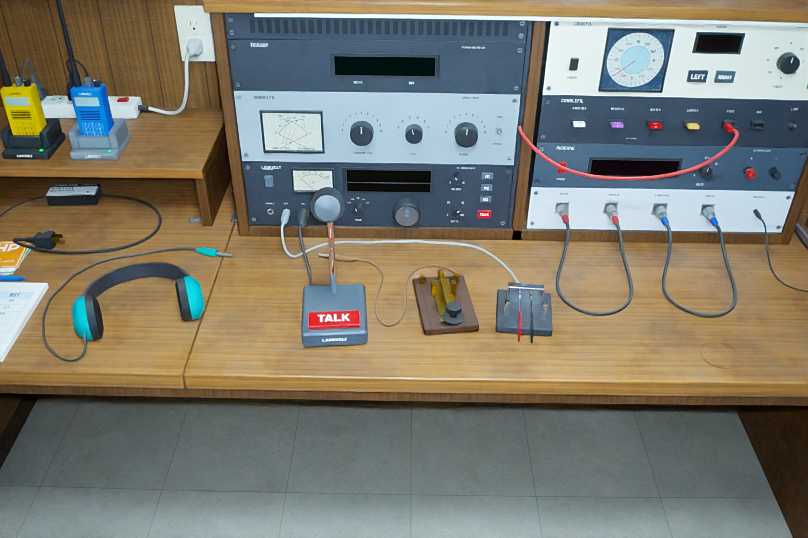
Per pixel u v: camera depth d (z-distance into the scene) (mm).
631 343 1237
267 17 1235
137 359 1195
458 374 1176
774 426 1902
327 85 1301
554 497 1892
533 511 1858
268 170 1396
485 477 1941
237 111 1330
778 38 1243
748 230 1457
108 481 1916
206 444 2018
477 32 1245
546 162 1380
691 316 1293
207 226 1504
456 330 1246
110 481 1916
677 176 1391
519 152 1375
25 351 1207
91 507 1852
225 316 1282
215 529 1808
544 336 1249
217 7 1215
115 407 2121
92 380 1180
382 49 1264
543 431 2066
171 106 1671
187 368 1181
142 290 1337
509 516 1846
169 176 1429
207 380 1177
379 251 1440
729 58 1264
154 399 2147
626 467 1969
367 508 1862
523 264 1410
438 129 1345
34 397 2122
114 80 1637
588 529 1818
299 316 1284
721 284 1367
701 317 1291
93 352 1207
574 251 1446
